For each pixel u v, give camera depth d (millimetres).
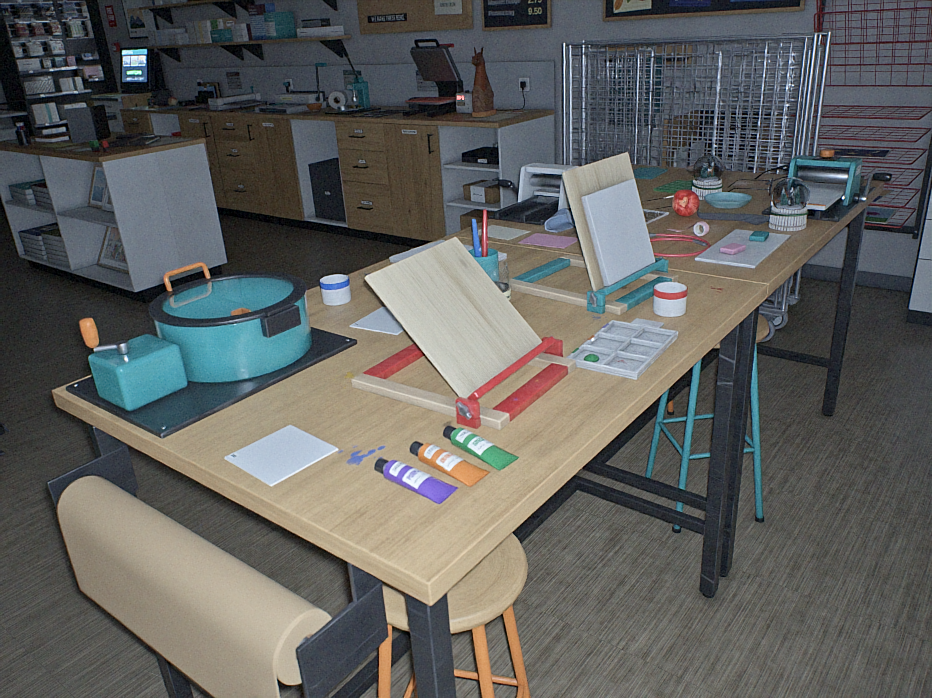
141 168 4444
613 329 1526
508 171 4711
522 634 1991
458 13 5153
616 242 1657
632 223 1705
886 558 2172
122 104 7228
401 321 1231
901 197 3920
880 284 4121
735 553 2231
